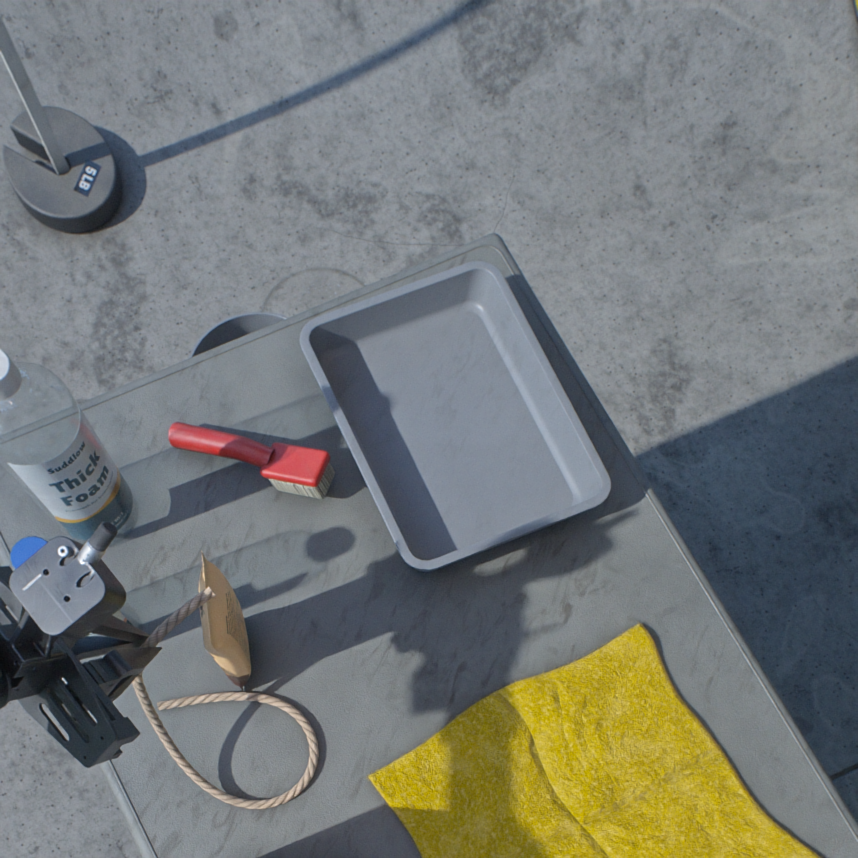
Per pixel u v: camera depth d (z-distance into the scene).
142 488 0.809
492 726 0.770
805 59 1.734
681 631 0.790
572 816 0.758
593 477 0.776
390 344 0.832
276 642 0.786
